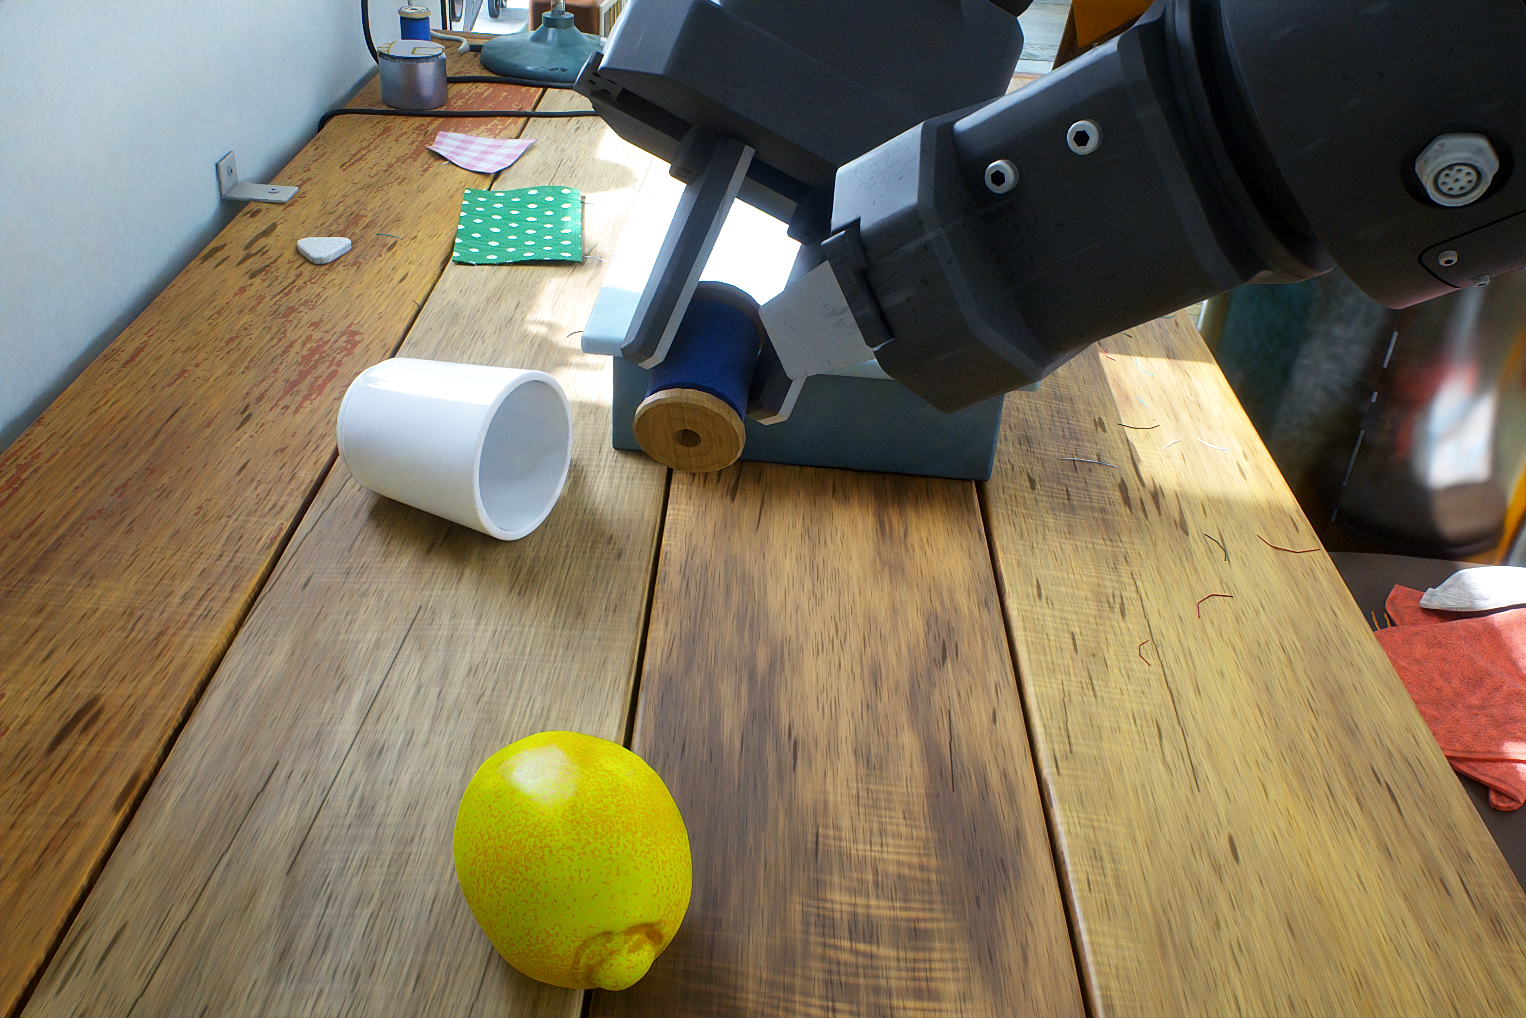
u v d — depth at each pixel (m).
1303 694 0.620
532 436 0.709
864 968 0.476
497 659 0.604
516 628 0.623
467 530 0.688
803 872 0.511
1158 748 0.583
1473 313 1.223
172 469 0.719
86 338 0.851
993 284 0.263
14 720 0.552
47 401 0.809
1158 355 0.918
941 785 0.555
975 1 0.370
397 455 0.655
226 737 0.551
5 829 0.503
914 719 0.589
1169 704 0.608
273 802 0.523
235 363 0.823
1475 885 0.527
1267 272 0.262
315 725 0.561
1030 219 0.260
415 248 0.991
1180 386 0.880
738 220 0.868
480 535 0.685
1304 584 0.696
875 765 0.563
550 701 0.583
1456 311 1.227
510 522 0.687
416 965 0.464
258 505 0.695
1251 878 0.523
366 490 0.713
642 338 0.355
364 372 0.686
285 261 0.956
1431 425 1.283
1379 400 1.291
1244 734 0.594
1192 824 0.545
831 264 0.265
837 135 0.355
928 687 0.607
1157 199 0.246
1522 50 0.206
